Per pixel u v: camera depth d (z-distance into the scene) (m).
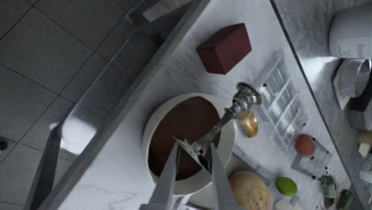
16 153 0.898
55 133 0.803
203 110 0.325
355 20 0.506
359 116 0.810
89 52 0.979
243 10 0.349
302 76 0.528
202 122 0.338
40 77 0.888
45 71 0.894
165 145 0.303
